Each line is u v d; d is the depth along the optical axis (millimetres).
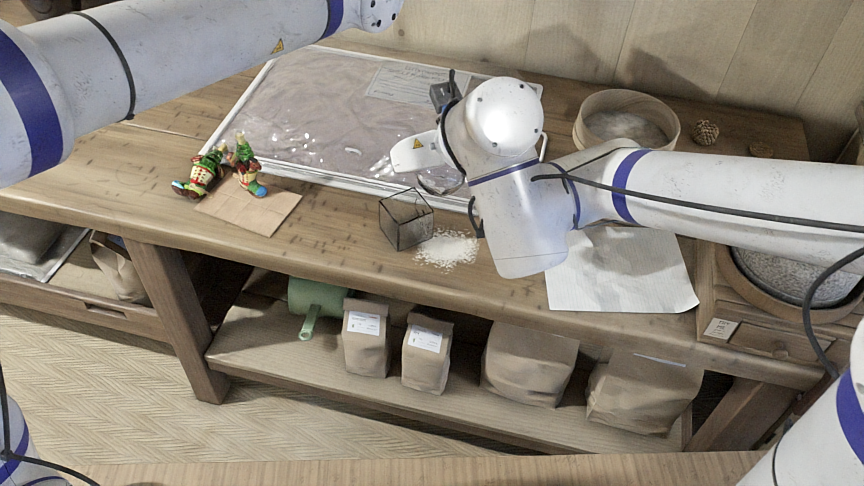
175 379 1928
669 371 1424
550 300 1210
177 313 1540
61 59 529
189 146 1454
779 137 1562
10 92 484
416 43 1738
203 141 1467
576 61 1664
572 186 858
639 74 1648
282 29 715
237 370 1709
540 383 1545
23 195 1334
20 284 1691
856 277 1028
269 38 703
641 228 1342
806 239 602
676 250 1306
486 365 1582
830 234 578
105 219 1310
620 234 1328
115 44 563
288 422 1853
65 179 1369
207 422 1843
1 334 2006
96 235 1531
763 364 1144
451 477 1134
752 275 1089
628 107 1449
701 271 1222
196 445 1798
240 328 1747
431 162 995
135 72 578
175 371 1946
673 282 1250
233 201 1341
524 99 799
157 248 1375
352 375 1668
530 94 801
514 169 829
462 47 1714
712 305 1112
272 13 698
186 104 1553
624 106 1450
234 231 1292
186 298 1544
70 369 1936
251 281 1854
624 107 1452
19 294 1733
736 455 1183
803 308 601
